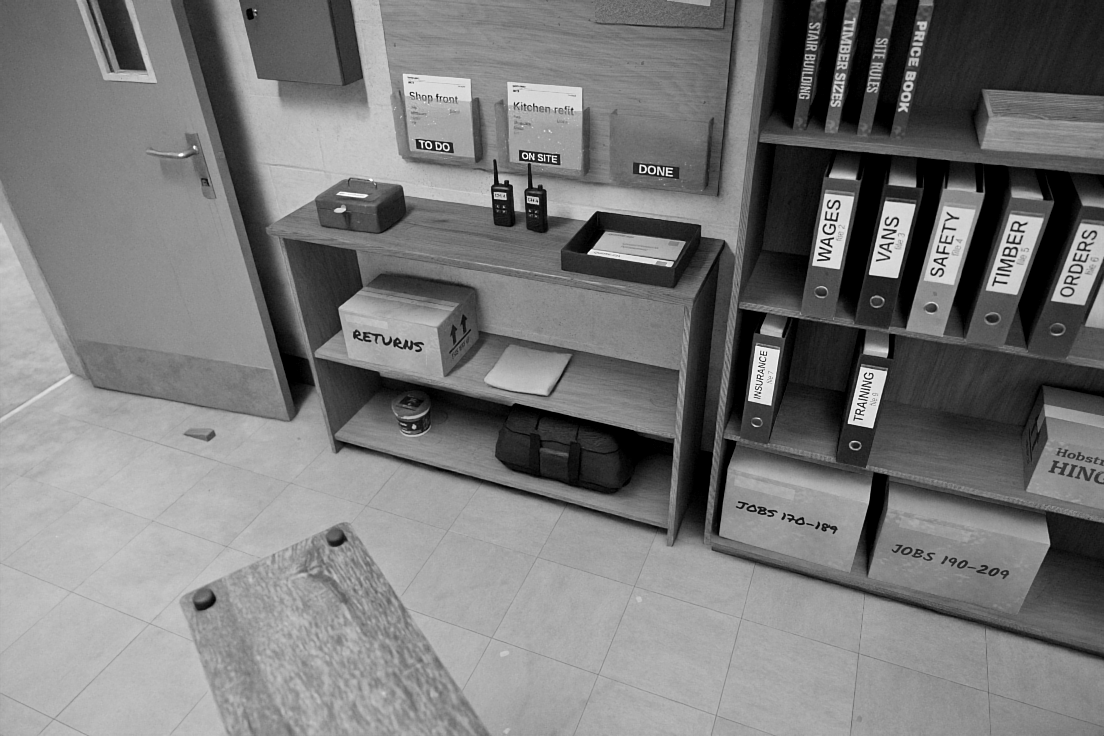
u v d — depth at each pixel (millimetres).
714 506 2139
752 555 2164
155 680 1966
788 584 2160
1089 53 1522
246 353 2699
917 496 1958
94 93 2272
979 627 2026
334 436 2650
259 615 1228
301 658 1160
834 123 1538
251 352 2689
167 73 2163
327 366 2536
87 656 2031
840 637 2013
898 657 1959
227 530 2396
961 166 1601
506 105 2055
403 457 2565
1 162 2531
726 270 2082
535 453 2345
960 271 1545
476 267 1971
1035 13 1521
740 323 1880
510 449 2390
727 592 2143
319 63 2112
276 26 2102
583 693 1901
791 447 1943
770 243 1985
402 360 2340
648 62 1852
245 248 2462
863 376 1741
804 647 1991
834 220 1584
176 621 2116
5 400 3011
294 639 1189
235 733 1064
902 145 1475
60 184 2510
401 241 2082
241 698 1108
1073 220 1427
